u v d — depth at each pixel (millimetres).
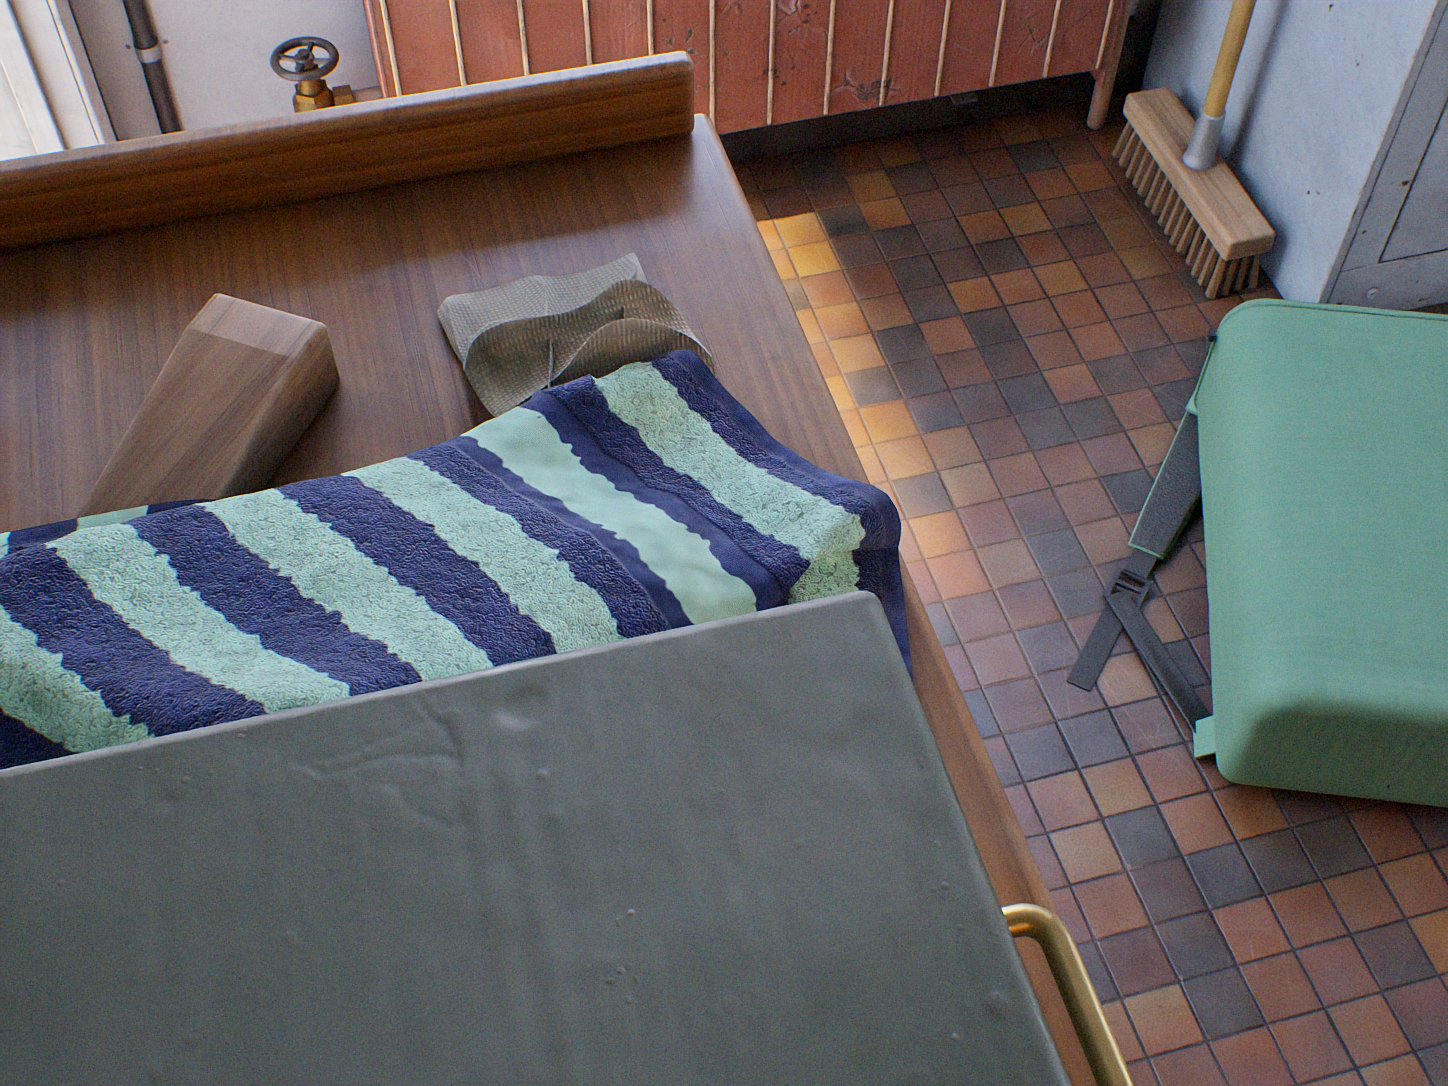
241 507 490
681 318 578
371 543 480
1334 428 1583
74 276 605
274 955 257
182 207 616
